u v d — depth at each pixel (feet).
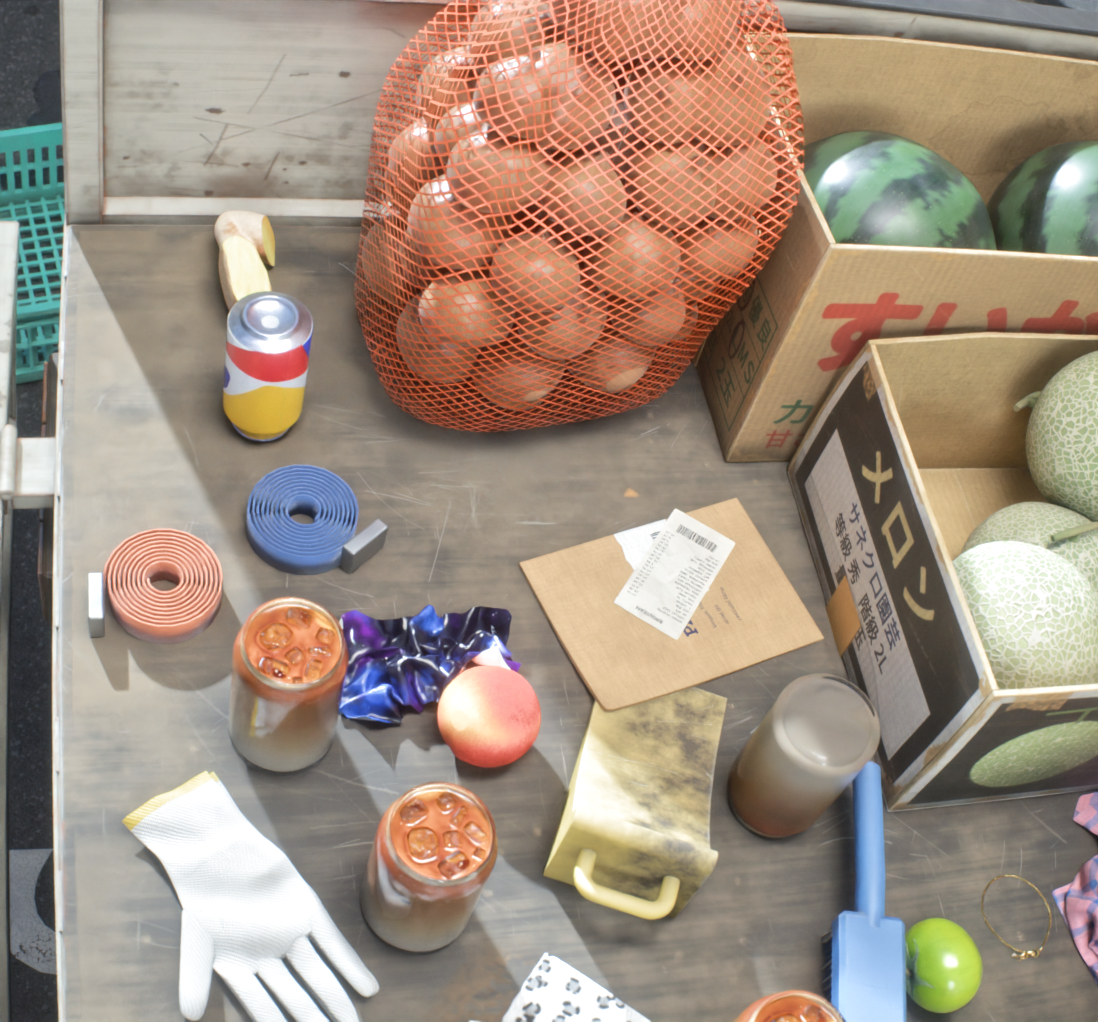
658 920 3.466
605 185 3.407
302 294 4.400
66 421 3.970
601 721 3.706
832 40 4.208
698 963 3.420
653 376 4.477
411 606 3.846
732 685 3.892
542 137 3.307
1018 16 4.347
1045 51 4.451
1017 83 4.456
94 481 3.877
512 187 3.456
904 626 3.655
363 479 4.051
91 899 3.227
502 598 3.914
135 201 4.435
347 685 3.667
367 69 4.192
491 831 3.059
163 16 3.918
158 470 3.937
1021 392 4.201
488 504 4.083
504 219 3.420
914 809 3.773
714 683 3.885
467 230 3.597
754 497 4.279
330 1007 3.146
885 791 3.755
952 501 4.378
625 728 3.708
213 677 3.615
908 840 3.716
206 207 4.489
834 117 4.470
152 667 3.597
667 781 3.588
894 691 3.709
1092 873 3.680
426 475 4.099
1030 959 3.576
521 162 3.445
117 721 3.495
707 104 3.495
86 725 3.472
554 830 3.554
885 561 3.748
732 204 3.651
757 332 4.062
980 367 4.067
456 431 4.209
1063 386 3.918
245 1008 3.136
